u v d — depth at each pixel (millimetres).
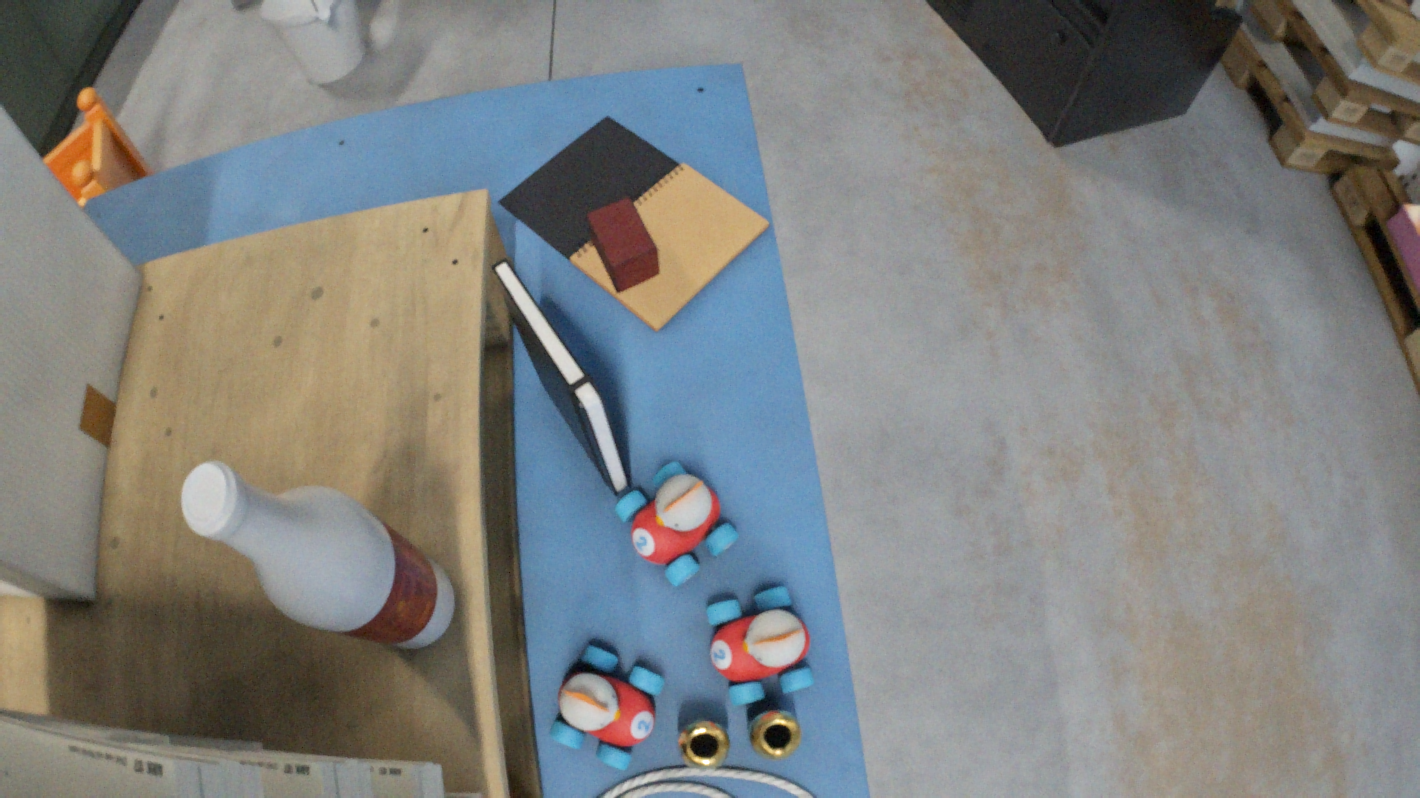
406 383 596
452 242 652
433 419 585
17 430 403
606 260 759
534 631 654
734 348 775
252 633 502
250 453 561
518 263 802
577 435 694
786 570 691
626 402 746
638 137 879
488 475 690
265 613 510
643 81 920
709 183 847
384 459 569
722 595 678
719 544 669
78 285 501
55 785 150
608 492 710
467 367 605
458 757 484
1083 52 1395
